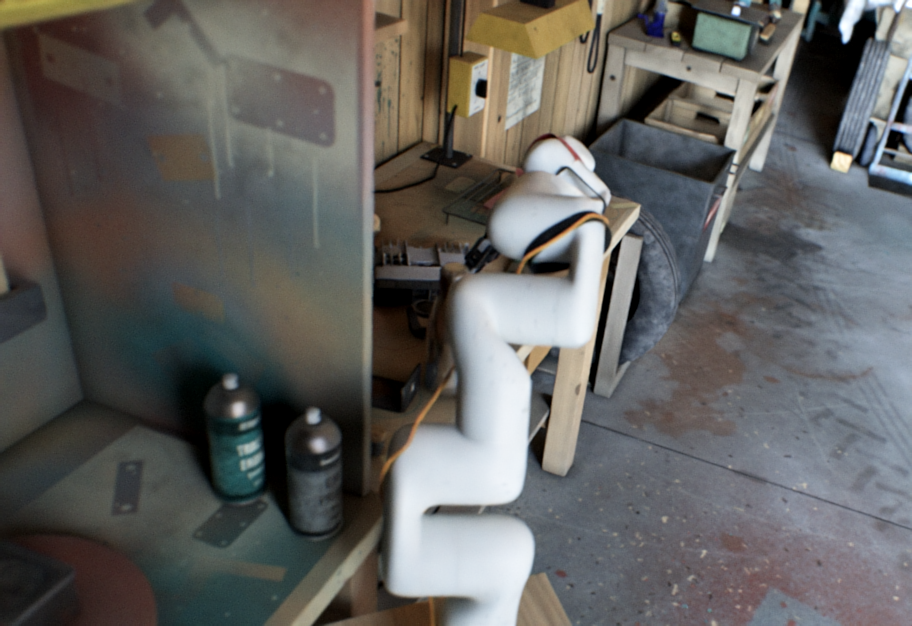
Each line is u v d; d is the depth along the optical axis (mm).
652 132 3678
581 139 3745
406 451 973
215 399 1077
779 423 3053
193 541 1100
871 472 2920
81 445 1198
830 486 2819
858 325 3754
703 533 2534
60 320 1187
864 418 3177
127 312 1155
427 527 1001
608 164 3349
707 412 3027
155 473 1181
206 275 1083
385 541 988
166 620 1002
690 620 2261
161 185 1030
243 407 1085
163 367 1191
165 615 1007
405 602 1870
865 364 3495
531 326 1034
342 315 1056
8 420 1156
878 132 5950
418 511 997
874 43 5136
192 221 1046
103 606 964
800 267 4121
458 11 2016
